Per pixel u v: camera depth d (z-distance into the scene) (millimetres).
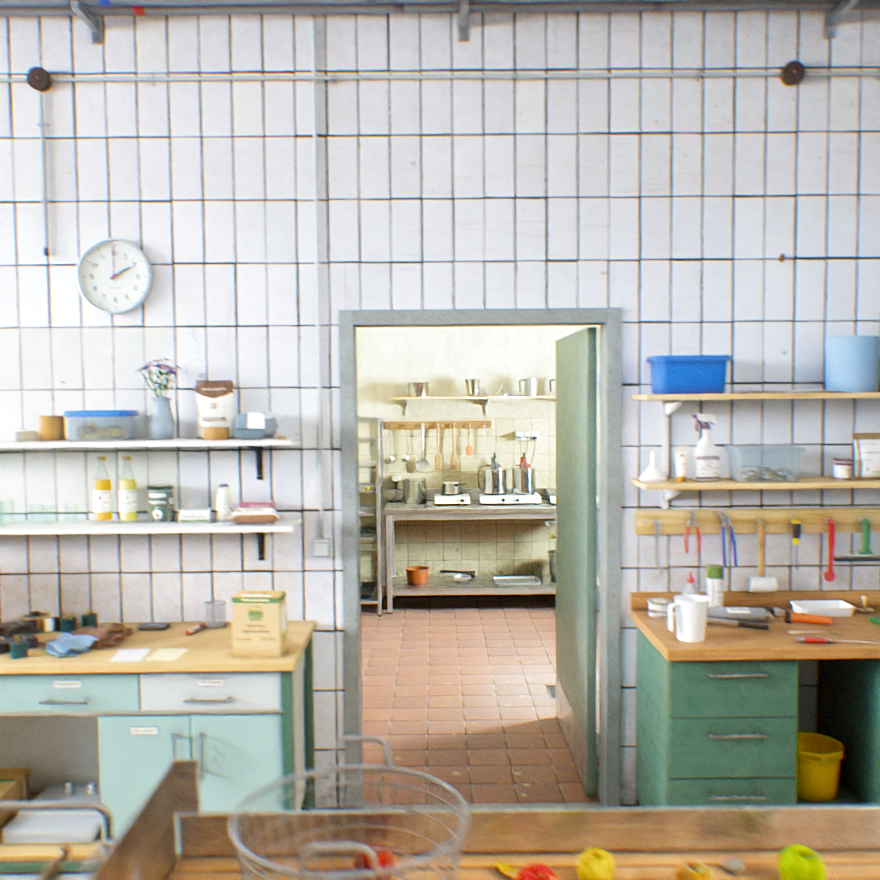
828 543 3730
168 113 3615
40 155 3621
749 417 3697
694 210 3645
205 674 3183
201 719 3193
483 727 4824
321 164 3628
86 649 3293
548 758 4408
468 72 3608
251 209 3637
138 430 3689
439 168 3631
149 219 3638
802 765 3397
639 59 3608
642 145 3628
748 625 3410
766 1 3498
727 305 3669
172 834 1794
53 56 3597
